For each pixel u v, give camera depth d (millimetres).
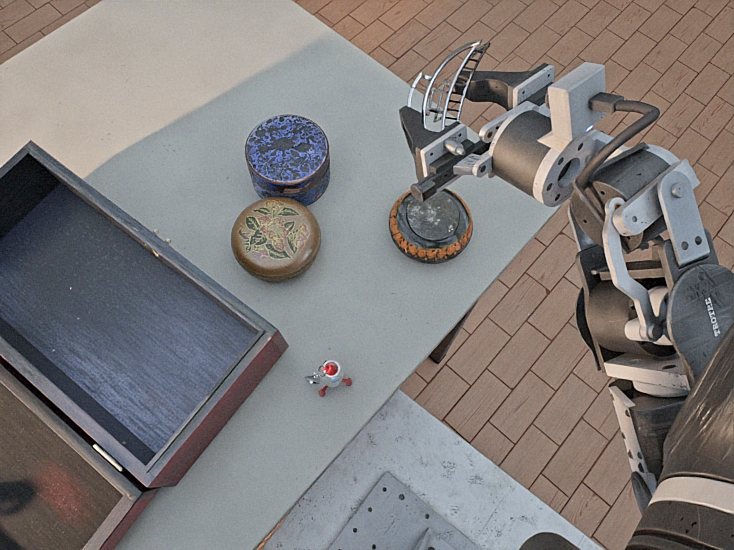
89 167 719
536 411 1372
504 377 1403
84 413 523
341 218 702
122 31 811
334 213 704
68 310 627
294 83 784
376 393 617
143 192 707
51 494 540
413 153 435
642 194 342
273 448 591
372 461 862
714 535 168
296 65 796
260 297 657
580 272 416
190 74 784
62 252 651
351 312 653
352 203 711
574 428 1360
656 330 348
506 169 420
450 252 655
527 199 721
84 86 770
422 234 652
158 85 774
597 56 1834
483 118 1719
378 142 749
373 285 667
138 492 500
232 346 611
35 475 545
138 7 830
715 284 346
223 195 709
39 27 1804
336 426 602
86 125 744
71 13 1833
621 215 337
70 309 627
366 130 756
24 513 538
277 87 780
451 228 656
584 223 398
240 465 583
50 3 1847
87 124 745
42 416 527
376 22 1861
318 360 629
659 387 370
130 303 629
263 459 586
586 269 414
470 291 668
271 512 566
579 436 1352
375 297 661
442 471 860
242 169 725
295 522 825
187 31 815
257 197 710
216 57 797
